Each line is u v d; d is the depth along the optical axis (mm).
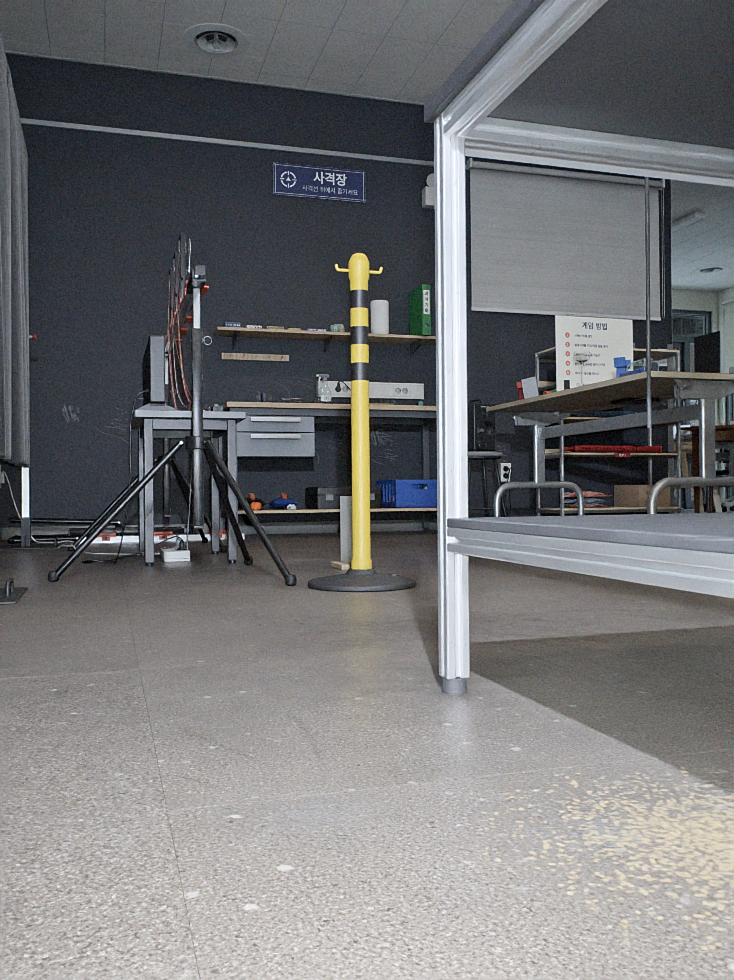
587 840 649
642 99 1085
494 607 1943
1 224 3019
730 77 1029
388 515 5633
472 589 2300
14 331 3294
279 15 4619
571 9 824
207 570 2933
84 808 725
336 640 1531
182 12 4581
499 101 1017
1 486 4972
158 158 5223
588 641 1498
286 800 739
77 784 785
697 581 651
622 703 1063
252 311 5383
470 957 488
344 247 5552
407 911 542
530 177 5911
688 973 470
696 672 1238
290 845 645
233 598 2152
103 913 543
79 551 2628
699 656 1356
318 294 5503
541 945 500
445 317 1112
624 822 683
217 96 5324
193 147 5282
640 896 559
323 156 5513
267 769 822
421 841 650
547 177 5948
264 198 5406
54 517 5053
